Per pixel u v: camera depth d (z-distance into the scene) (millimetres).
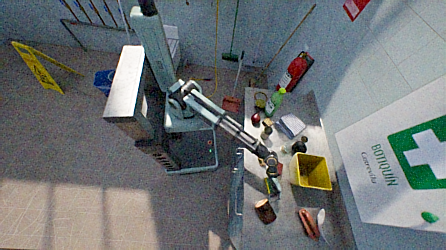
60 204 1487
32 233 1364
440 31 564
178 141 1666
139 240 1427
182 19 1995
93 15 2029
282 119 1111
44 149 1706
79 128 1865
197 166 1562
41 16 2089
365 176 621
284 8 1804
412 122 491
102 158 1732
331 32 1156
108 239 1404
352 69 930
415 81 620
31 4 1960
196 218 1562
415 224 456
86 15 1967
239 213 968
